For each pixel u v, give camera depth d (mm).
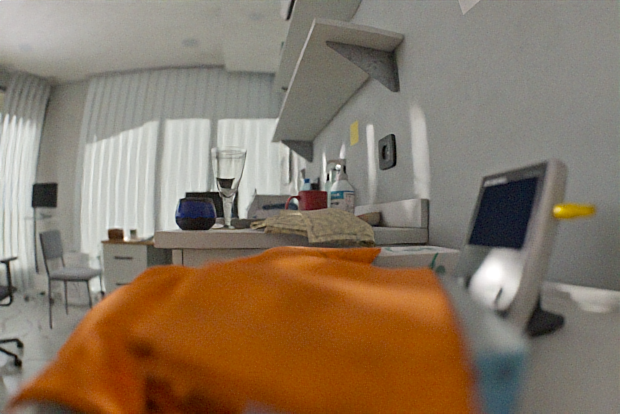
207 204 533
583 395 78
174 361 67
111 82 2789
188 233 475
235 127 3129
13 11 1173
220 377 62
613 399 64
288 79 1500
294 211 691
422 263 317
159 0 1802
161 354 73
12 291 1077
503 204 200
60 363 85
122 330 138
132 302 164
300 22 986
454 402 51
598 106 203
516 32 302
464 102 447
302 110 1143
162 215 2914
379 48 671
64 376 77
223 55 2902
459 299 124
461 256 238
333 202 808
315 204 786
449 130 497
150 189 2896
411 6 565
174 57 2791
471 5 375
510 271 166
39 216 2624
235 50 2513
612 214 198
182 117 2998
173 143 2968
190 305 92
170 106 2960
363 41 643
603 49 176
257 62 2788
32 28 1514
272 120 3211
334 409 51
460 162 472
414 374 60
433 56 518
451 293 137
